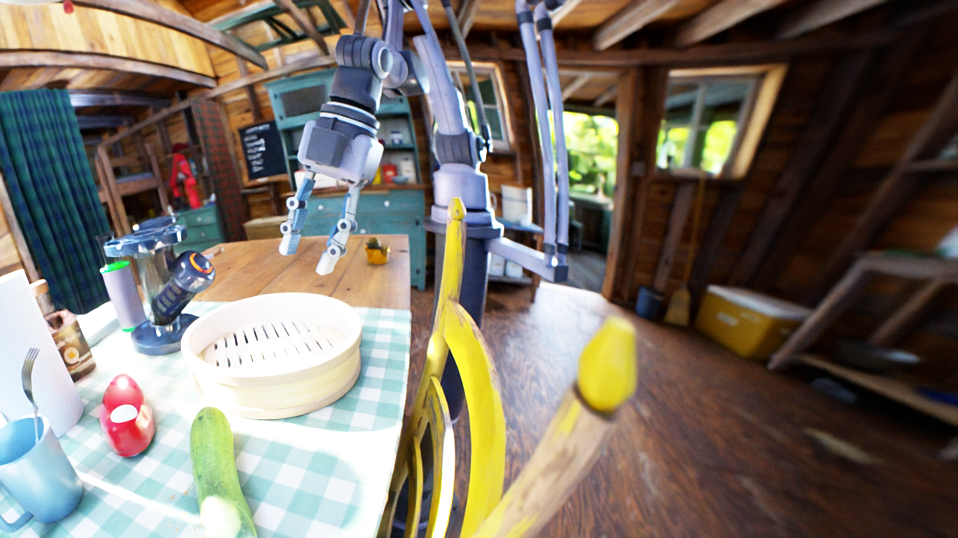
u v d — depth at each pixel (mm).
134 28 1608
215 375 367
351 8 1342
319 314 485
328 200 2216
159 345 569
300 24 1208
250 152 2745
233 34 2060
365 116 214
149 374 534
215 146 2641
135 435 352
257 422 365
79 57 1409
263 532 244
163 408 440
